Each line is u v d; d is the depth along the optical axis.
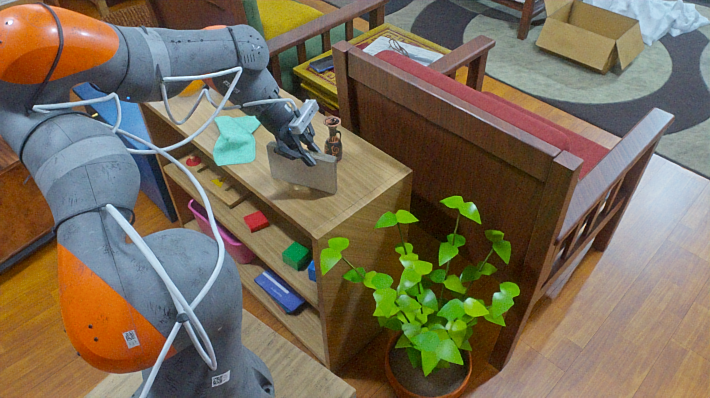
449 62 1.838
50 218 2.007
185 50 0.970
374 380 1.655
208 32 1.007
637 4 3.240
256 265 1.905
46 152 0.740
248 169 1.372
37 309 1.845
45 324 1.802
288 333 1.776
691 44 3.132
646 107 2.672
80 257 0.699
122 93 0.919
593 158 1.747
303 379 1.060
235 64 1.032
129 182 0.777
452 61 1.842
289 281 1.489
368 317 1.640
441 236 1.629
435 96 1.257
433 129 1.353
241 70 1.034
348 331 1.584
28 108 0.795
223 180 1.755
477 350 1.726
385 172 1.361
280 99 1.105
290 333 1.776
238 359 0.889
